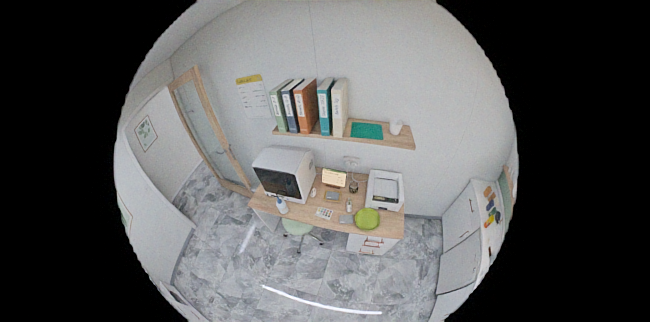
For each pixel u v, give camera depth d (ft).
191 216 7.018
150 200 3.809
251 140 5.535
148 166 5.730
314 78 3.269
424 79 2.520
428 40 1.836
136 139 4.405
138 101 2.448
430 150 3.668
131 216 2.304
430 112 2.979
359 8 1.878
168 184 7.538
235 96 4.281
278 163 3.889
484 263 1.386
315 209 4.354
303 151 4.128
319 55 2.921
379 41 2.322
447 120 2.897
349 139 3.283
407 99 3.011
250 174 7.318
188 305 2.731
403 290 3.891
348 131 3.420
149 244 3.112
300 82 3.253
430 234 5.265
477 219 2.751
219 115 5.064
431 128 3.239
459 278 2.273
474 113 2.350
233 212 7.198
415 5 1.274
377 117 3.602
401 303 3.492
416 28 1.761
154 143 6.086
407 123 3.420
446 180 4.125
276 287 4.624
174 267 4.315
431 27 1.546
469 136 2.824
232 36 2.799
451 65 1.952
